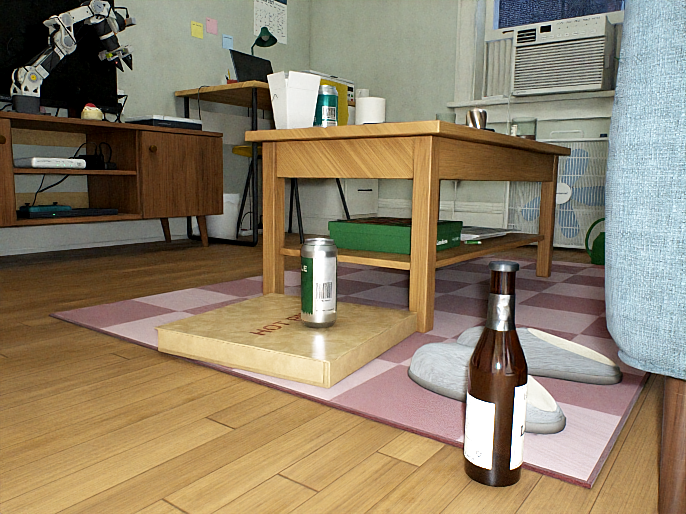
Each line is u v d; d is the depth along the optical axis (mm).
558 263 2137
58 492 550
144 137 2157
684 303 439
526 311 1332
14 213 1797
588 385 848
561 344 921
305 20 3508
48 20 1943
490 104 2856
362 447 655
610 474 599
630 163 469
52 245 2334
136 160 2163
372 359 943
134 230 2644
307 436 681
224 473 592
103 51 2187
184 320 1029
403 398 789
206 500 542
